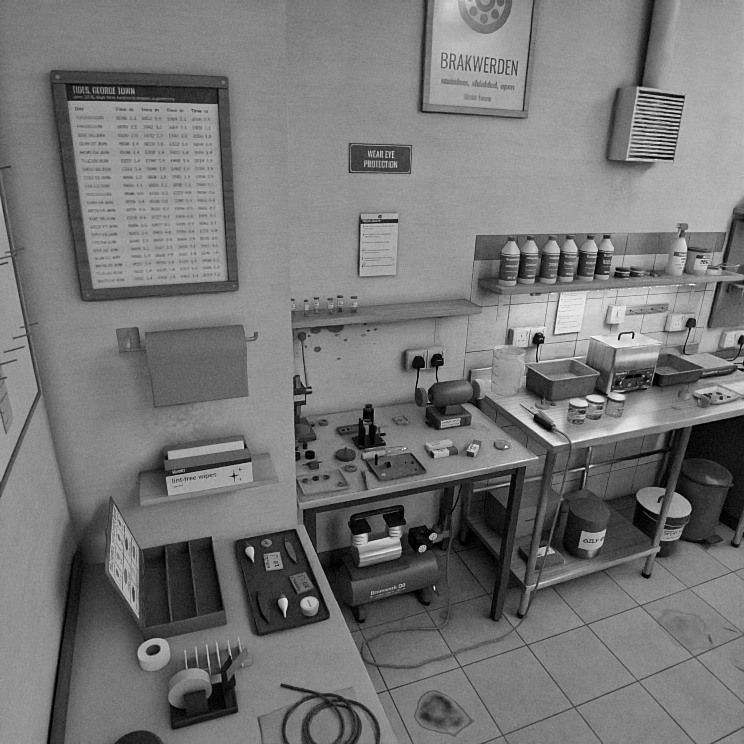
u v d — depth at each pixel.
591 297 2.568
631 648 2.190
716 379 2.602
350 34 1.804
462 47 1.934
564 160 2.258
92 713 1.040
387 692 1.993
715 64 2.350
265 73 1.211
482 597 2.445
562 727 1.872
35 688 0.926
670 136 2.275
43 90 1.076
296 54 1.770
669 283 2.473
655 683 2.036
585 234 2.428
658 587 2.513
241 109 1.221
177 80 1.138
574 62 2.117
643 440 3.075
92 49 1.081
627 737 1.835
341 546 2.577
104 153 1.146
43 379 1.276
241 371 1.315
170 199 1.224
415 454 2.007
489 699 1.973
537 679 2.054
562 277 2.325
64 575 1.268
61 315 1.242
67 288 1.226
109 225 1.199
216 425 1.473
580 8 2.045
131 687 1.099
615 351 2.299
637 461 3.122
